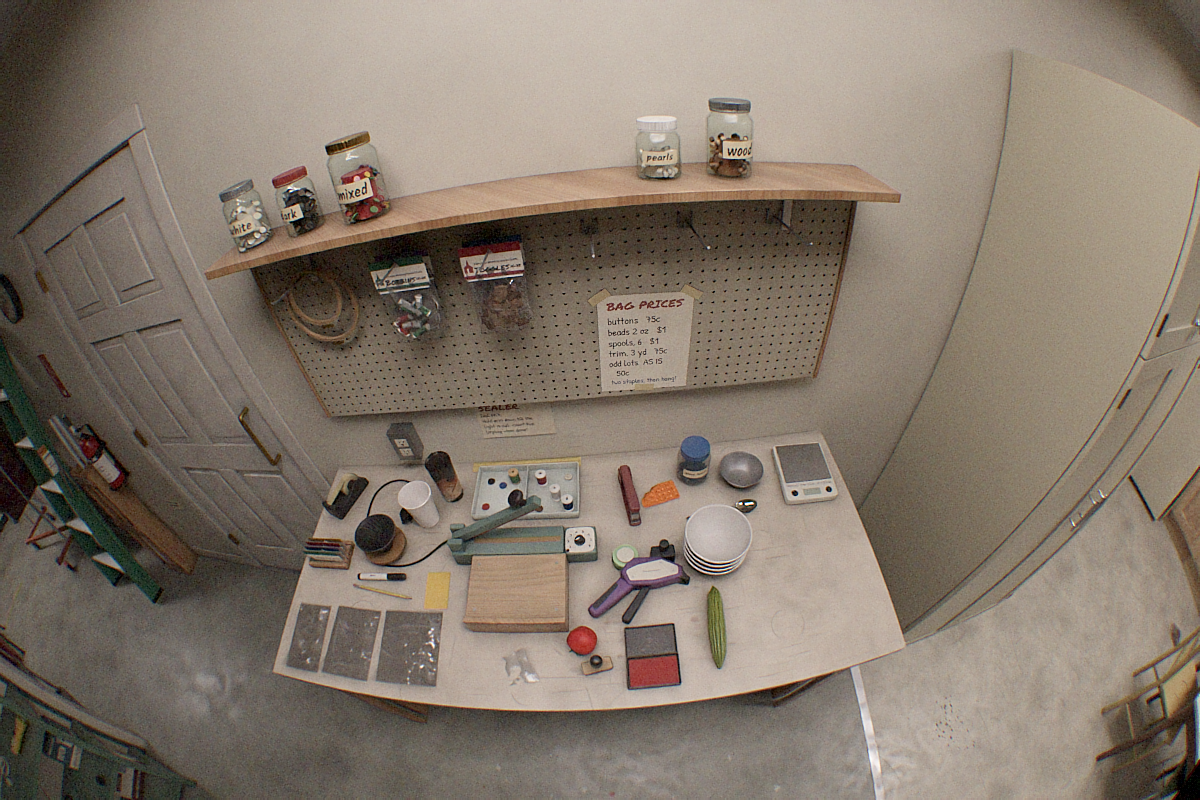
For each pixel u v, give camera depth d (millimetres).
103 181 693
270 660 1558
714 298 919
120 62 519
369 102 693
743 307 932
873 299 955
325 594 988
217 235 834
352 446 1283
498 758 1272
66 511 1478
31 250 759
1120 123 284
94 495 1474
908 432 1227
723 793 1065
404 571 1041
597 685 790
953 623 1242
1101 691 607
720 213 800
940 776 812
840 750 1077
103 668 1274
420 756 1270
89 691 1111
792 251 844
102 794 445
